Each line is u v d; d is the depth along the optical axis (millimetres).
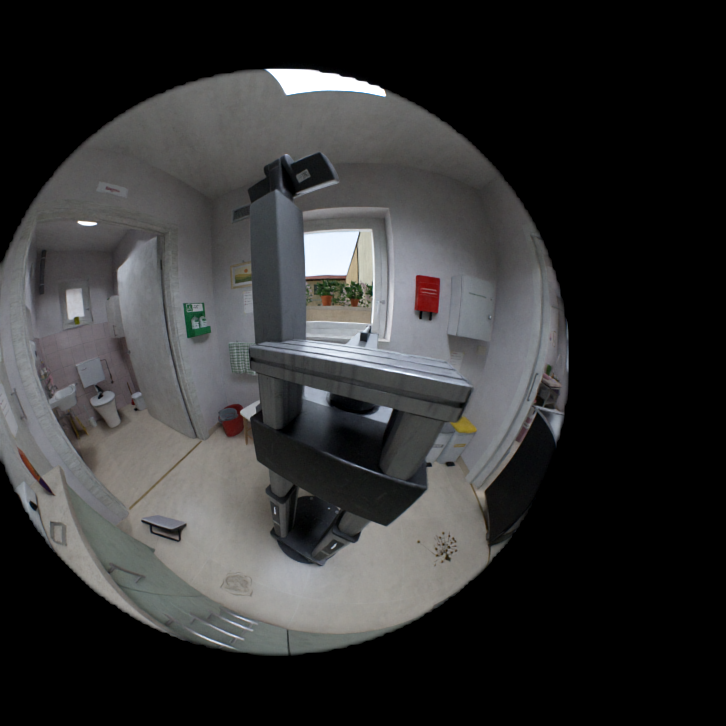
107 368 1741
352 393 184
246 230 1172
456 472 742
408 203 637
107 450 1111
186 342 1274
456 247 598
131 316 1290
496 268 444
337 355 208
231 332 1574
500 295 478
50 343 852
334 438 271
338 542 285
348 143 452
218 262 1374
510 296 372
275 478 380
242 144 517
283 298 286
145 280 1056
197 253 1204
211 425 1648
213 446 1465
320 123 319
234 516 803
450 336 840
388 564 361
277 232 240
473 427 722
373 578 310
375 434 264
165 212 777
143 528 551
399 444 161
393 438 174
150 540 490
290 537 586
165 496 854
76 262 968
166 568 303
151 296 1080
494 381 602
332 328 1364
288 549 569
